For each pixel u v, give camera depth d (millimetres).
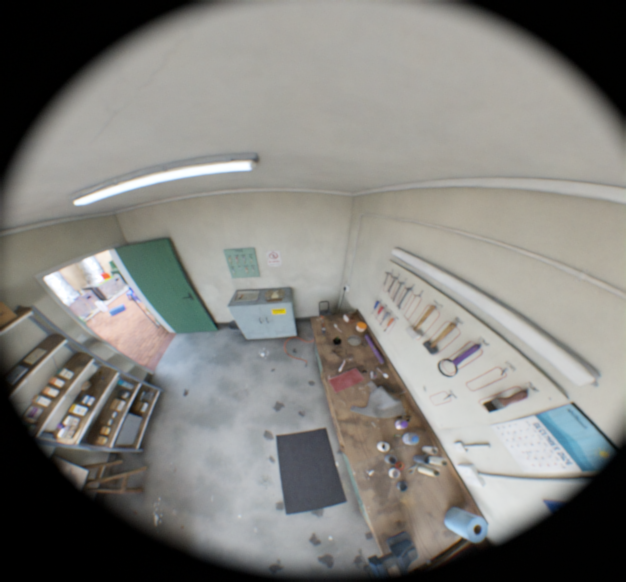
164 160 293
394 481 326
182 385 1218
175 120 131
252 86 105
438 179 558
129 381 725
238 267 1811
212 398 1203
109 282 2201
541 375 192
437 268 691
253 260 1814
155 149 206
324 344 1397
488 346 409
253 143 344
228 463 592
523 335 272
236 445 787
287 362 1917
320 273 2245
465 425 381
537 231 247
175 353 1613
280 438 955
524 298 311
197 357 1676
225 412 1093
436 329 699
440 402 573
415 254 877
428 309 718
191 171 386
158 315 1666
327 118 228
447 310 635
